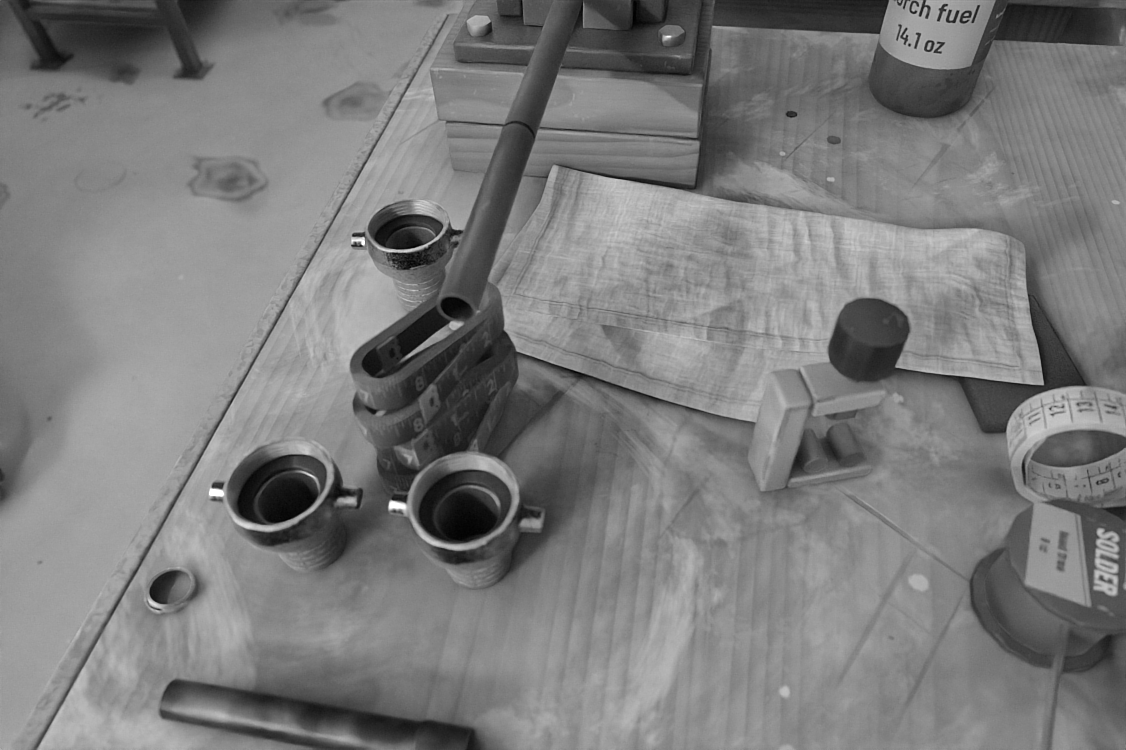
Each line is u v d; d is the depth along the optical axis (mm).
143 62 2453
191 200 1995
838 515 374
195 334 1694
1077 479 374
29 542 1385
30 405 1584
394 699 328
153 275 1820
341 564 368
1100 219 502
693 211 509
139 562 373
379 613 352
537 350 443
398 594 357
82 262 1858
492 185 342
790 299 459
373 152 578
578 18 509
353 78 2346
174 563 371
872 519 372
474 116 525
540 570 362
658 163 525
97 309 1754
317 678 334
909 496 380
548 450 404
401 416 342
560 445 406
